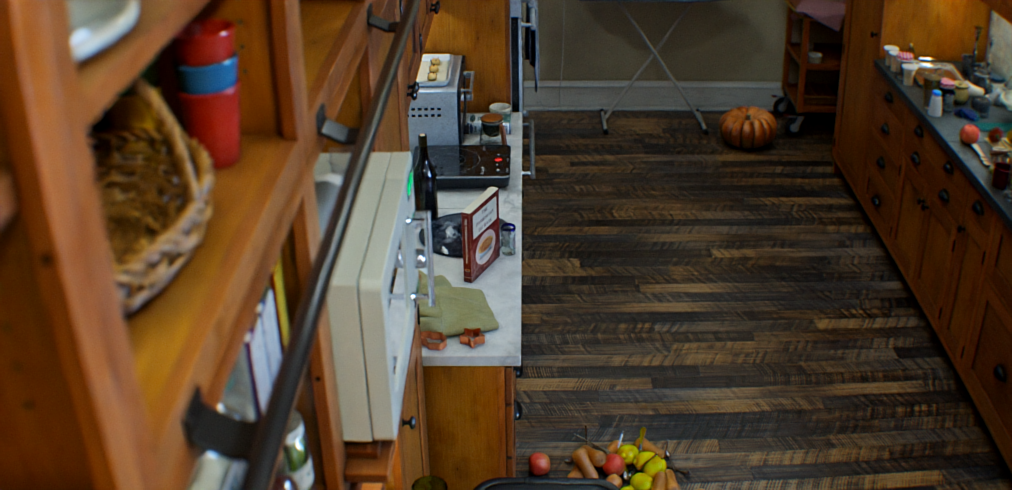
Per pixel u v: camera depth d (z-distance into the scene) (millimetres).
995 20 4947
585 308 4861
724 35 6785
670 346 4568
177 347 926
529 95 7002
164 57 1315
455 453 3077
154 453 790
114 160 1193
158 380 881
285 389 947
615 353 4534
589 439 4024
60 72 625
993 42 4793
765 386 4282
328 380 1534
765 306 4829
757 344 4557
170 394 863
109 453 698
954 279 4170
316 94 1485
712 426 4065
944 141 4208
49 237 621
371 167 1894
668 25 6770
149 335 944
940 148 4318
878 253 5238
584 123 6826
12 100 581
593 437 4034
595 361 4486
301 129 1362
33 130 589
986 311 3847
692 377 4360
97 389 682
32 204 611
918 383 4240
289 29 1284
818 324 4678
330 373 1551
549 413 4176
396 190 1800
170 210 1136
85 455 725
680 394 4259
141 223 1113
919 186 4592
